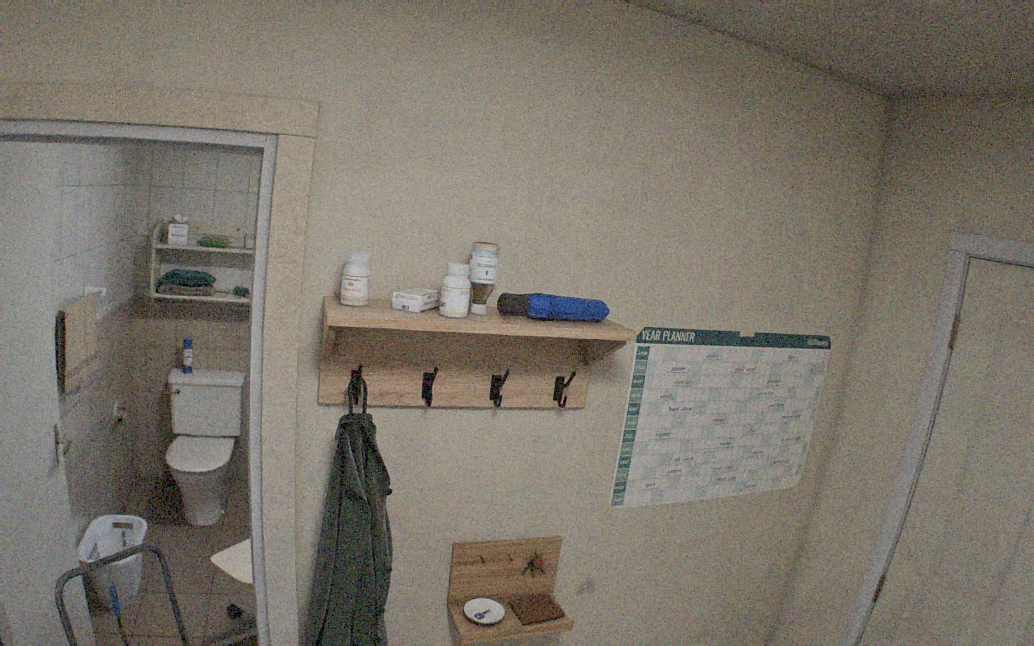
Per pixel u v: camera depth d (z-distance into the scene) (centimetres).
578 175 132.3
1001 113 125.4
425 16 114.1
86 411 253.8
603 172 134.1
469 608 139.9
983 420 131.0
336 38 109.4
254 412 119.4
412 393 128.3
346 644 119.6
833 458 177.3
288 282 115.1
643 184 138.0
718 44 137.0
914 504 147.4
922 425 146.5
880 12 101.0
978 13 87.1
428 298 116.4
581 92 128.4
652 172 138.2
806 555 183.0
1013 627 112.7
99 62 94.8
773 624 191.3
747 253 152.1
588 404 145.3
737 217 148.8
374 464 121.6
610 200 136.1
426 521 137.7
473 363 131.5
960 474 135.9
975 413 133.1
